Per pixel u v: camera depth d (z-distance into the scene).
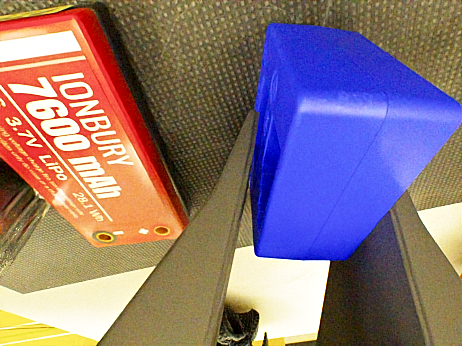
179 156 0.105
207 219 0.051
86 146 0.076
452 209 0.151
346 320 0.069
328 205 0.052
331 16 0.072
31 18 0.055
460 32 0.077
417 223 0.053
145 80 0.082
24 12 0.067
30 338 2.748
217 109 0.091
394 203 0.053
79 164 0.081
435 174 0.122
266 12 0.070
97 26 0.060
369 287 0.059
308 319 0.296
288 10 0.070
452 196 0.135
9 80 0.061
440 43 0.079
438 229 0.167
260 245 0.064
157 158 0.089
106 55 0.063
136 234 0.111
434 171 0.120
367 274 0.061
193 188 0.119
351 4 0.070
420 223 0.053
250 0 0.068
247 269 0.193
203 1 0.068
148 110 0.086
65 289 0.200
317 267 0.197
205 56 0.078
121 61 0.071
